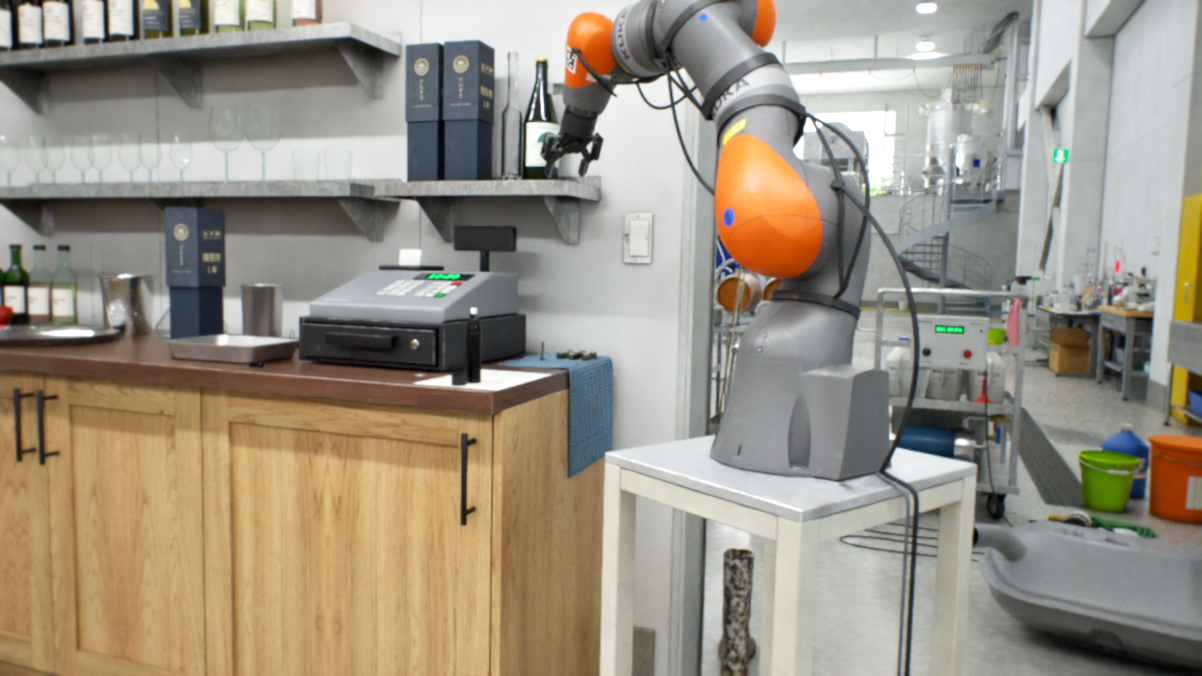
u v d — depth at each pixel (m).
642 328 2.158
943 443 4.231
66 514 2.017
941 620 1.324
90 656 2.026
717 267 17.233
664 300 2.133
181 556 1.903
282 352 1.951
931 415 4.641
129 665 1.984
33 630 2.087
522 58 2.215
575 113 1.845
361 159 2.405
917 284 23.974
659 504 2.178
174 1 2.590
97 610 2.018
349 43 2.253
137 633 1.979
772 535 1.080
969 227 23.407
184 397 1.865
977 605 3.028
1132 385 9.062
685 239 2.099
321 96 2.435
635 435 2.187
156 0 2.411
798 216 1.189
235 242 2.579
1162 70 9.743
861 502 1.120
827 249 1.220
